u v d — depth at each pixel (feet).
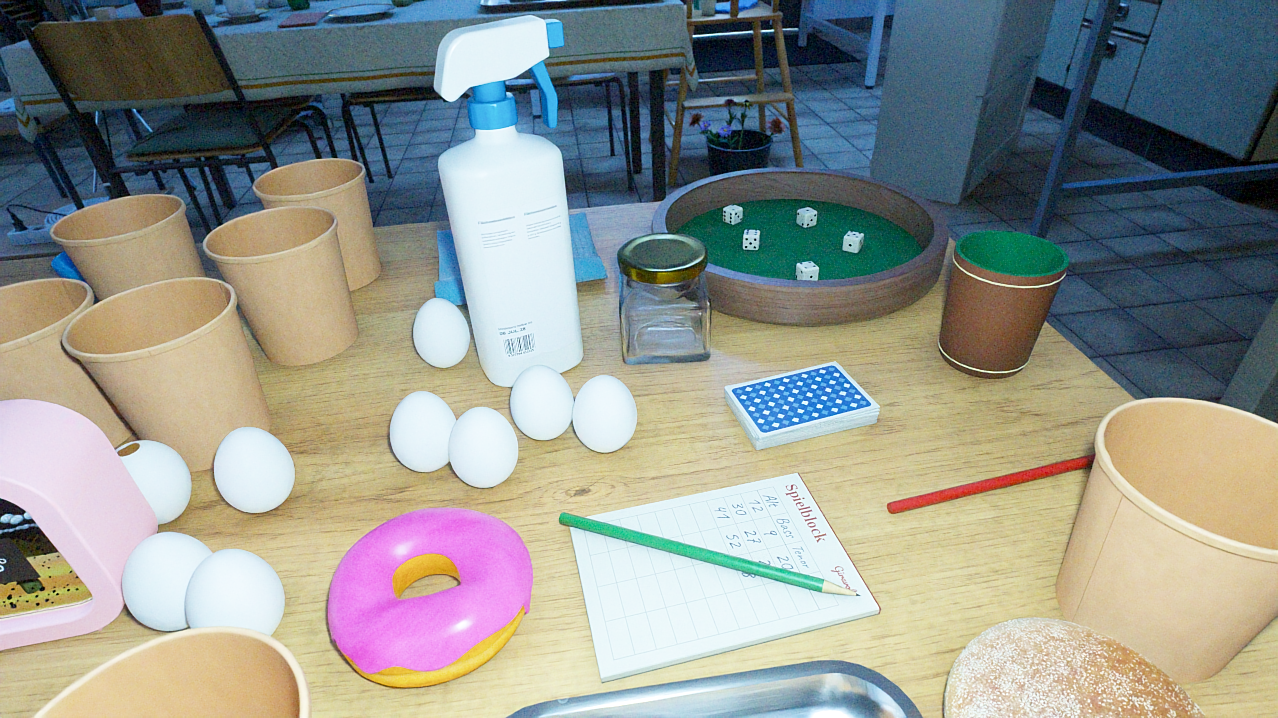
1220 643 1.019
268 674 0.877
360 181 2.120
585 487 1.492
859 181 2.500
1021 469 1.483
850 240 2.240
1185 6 8.409
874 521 1.384
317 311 1.844
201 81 6.085
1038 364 1.780
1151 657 1.077
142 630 1.248
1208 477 1.157
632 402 1.510
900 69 8.177
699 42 16.663
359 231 2.176
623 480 1.504
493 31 1.389
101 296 1.937
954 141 8.192
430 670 1.078
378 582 1.175
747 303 1.956
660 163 7.550
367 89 6.524
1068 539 1.329
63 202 8.804
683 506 1.413
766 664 1.148
